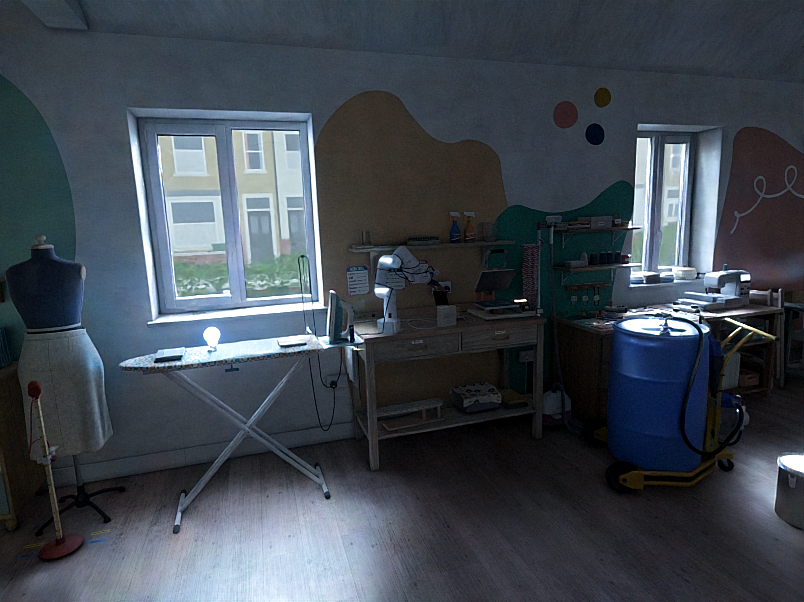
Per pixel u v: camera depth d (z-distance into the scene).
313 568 2.161
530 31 3.230
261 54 2.928
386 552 2.248
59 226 2.743
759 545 2.203
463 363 3.674
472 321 3.180
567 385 3.712
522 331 3.175
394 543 2.309
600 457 3.056
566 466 2.961
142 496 2.800
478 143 3.443
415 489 2.768
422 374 3.582
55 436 2.461
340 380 3.356
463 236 3.516
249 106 2.950
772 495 2.583
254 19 2.791
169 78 2.799
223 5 2.672
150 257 3.042
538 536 2.321
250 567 2.182
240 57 2.895
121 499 2.777
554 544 2.260
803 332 4.275
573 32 3.303
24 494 2.601
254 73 2.931
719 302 3.815
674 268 4.327
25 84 2.598
